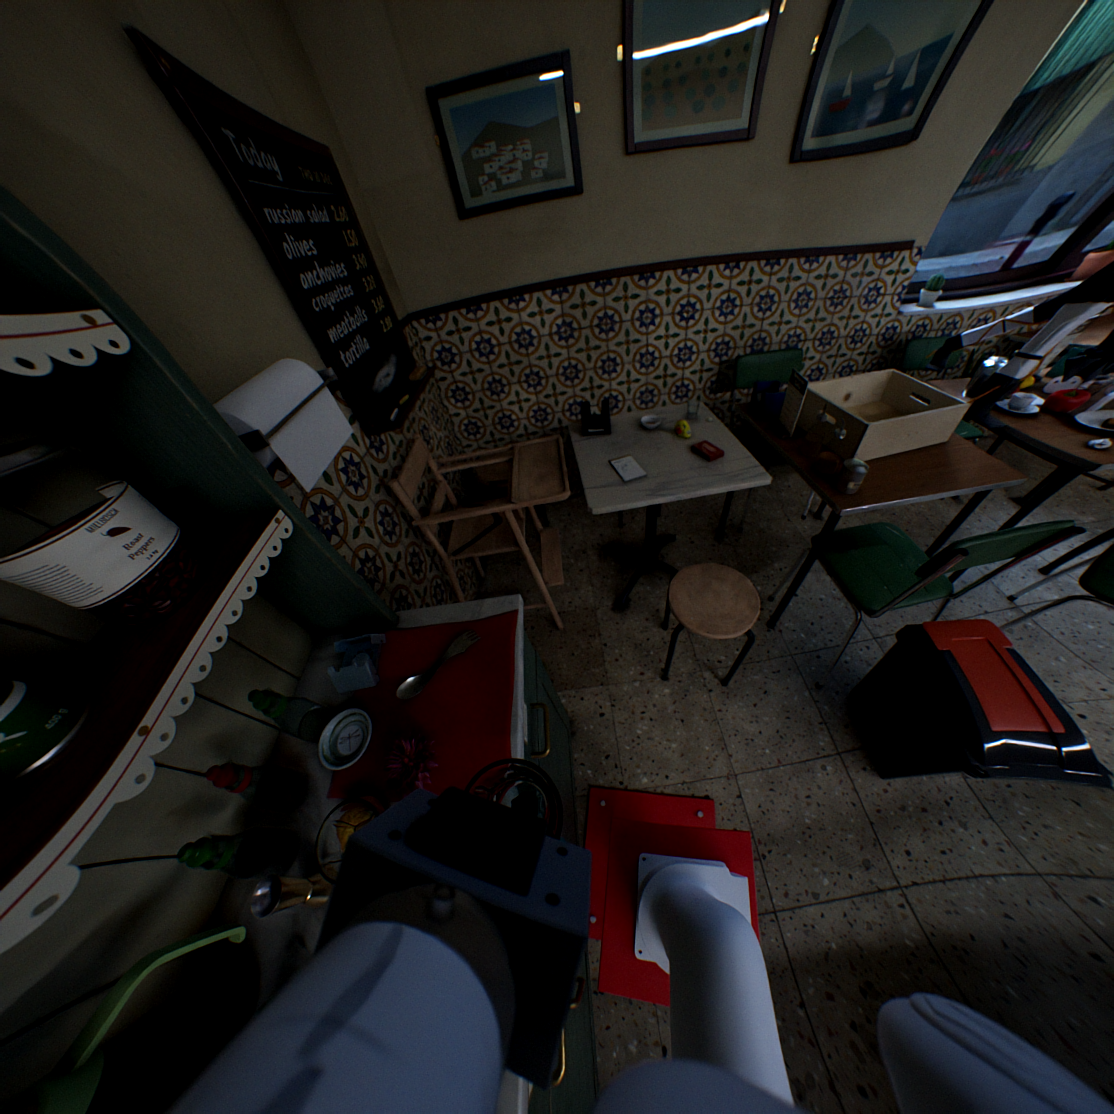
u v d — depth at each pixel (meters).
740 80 0.917
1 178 0.326
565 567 1.872
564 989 0.115
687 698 1.310
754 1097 0.062
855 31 0.873
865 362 1.669
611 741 1.254
